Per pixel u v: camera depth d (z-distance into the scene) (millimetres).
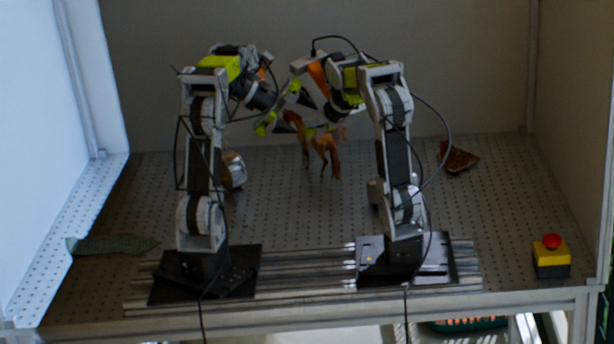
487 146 2411
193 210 1711
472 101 2435
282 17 2255
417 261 1806
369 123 2431
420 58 2355
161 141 2383
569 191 2091
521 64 2398
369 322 1812
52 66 2121
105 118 2332
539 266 1826
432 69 2374
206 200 1723
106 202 2146
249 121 2385
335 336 2942
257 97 1947
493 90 2426
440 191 2184
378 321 1813
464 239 1930
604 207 1729
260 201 2145
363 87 1704
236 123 2384
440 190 2189
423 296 1789
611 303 2138
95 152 2355
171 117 2353
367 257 1834
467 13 2309
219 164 1763
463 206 2116
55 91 2130
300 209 2109
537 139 2438
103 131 2350
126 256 1930
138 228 2035
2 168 1790
